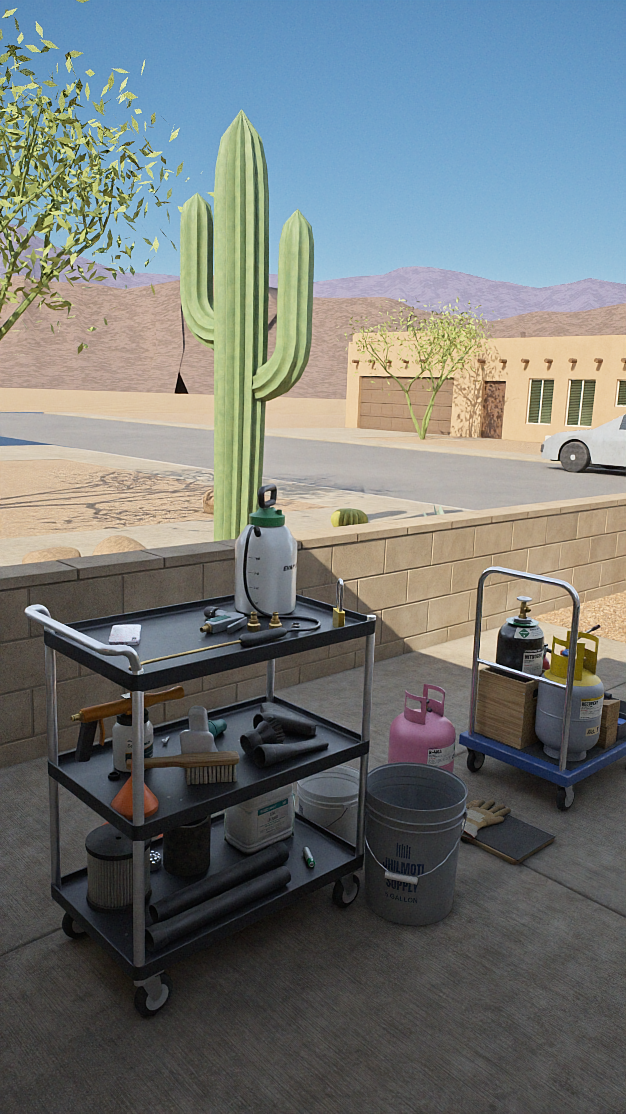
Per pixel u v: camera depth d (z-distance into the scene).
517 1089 1.813
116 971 2.129
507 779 3.268
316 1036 1.939
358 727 3.722
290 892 2.201
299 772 2.146
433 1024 1.988
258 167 6.442
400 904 2.340
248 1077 1.818
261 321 6.646
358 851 2.383
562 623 5.560
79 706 3.414
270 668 2.596
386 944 2.268
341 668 4.465
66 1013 1.984
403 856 2.303
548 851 2.761
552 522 5.673
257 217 6.498
